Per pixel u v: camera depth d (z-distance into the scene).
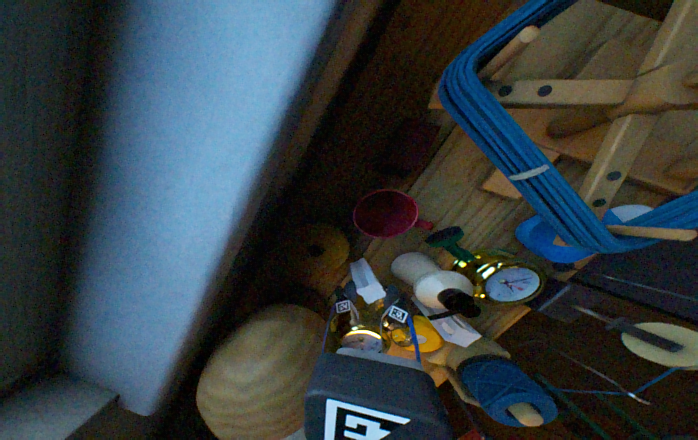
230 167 0.135
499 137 0.186
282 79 0.116
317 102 0.267
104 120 0.136
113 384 0.222
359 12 0.230
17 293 0.161
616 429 1.118
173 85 0.124
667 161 0.267
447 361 0.363
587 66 0.249
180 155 0.136
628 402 1.181
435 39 0.272
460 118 0.196
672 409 1.160
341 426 0.081
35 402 0.198
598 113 0.219
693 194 0.198
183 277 0.166
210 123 0.128
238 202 0.142
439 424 0.067
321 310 0.404
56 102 0.124
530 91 0.198
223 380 0.198
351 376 0.085
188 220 0.150
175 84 0.124
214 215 0.146
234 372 0.198
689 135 0.270
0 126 0.111
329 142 0.326
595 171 0.215
